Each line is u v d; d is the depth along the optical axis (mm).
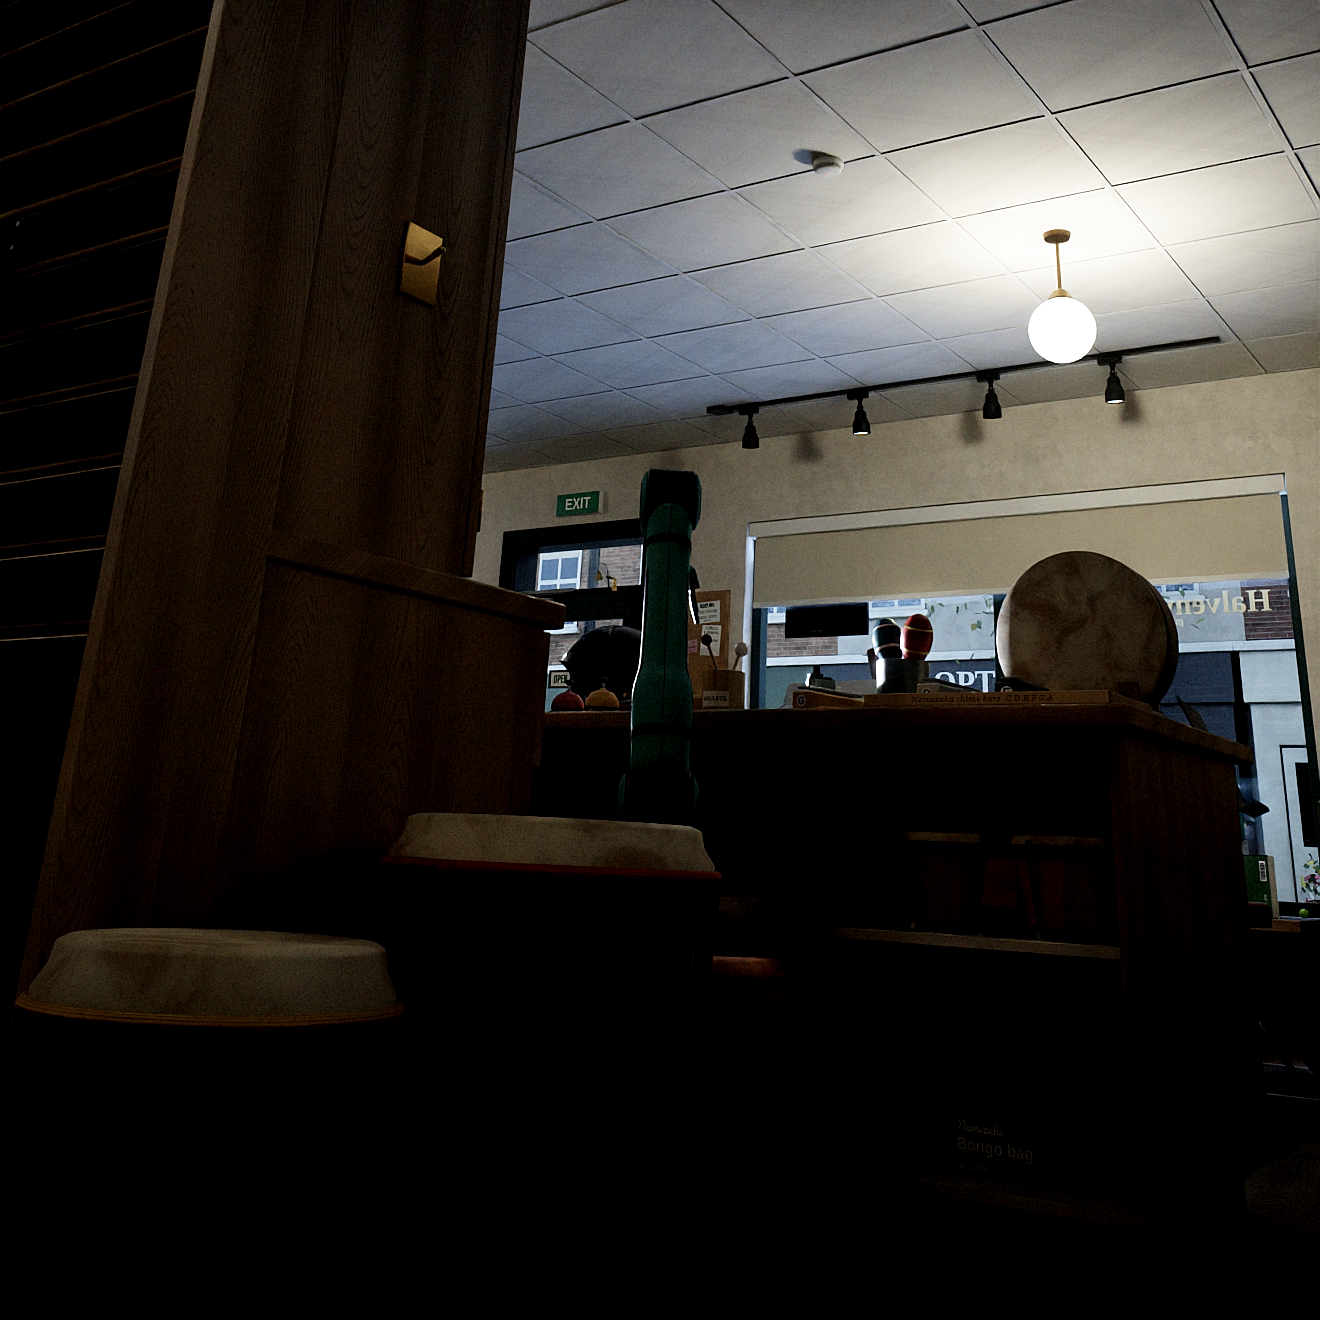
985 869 2564
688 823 2409
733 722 2760
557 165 5293
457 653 1644
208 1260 949
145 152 1482
